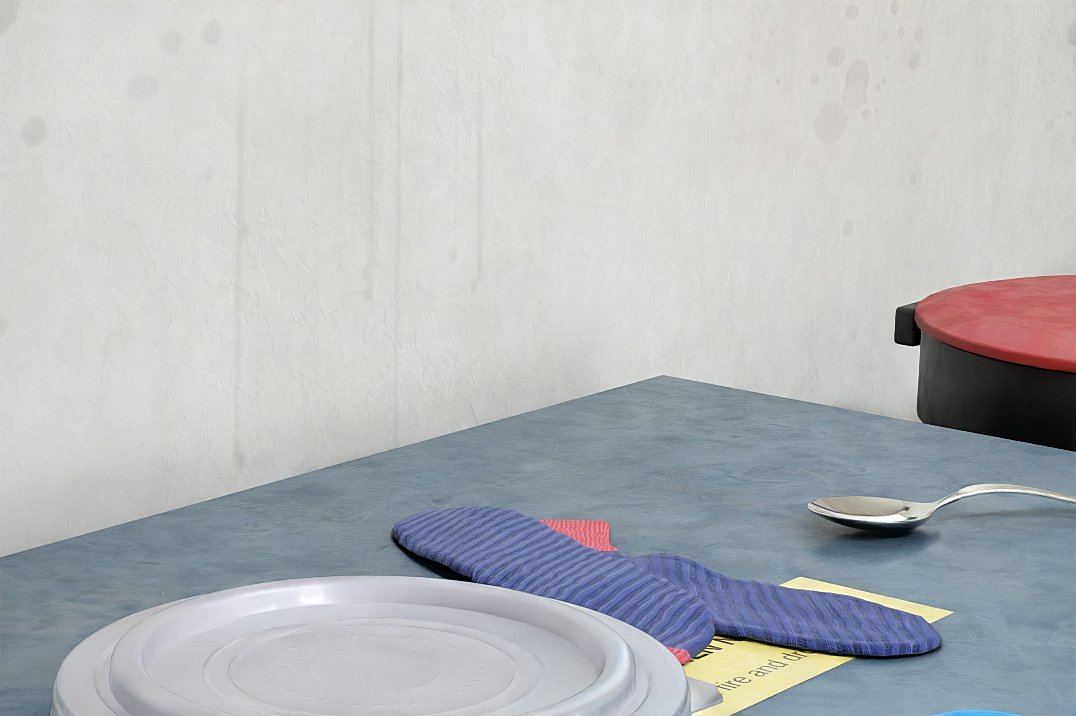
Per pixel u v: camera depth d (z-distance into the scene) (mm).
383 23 1304
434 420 1381
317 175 1283
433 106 1343
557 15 1412
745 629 1024
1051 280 1585
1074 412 1408
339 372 1317
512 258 1412
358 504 1197
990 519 1201
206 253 1231
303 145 1272
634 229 1495
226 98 1227
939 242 1771
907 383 1765
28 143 1137
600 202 1466
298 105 1265
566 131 1433
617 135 1470
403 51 1319
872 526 1159
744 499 1222
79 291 1173
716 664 996
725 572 1111
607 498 1218
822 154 1640
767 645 1019
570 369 1467
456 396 1392
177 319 1223
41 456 1170
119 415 1203
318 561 1111
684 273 1541
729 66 1546
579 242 1457
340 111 1289
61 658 985
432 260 1360
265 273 1264
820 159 1639
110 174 1177
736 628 1025
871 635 1018
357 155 1303
